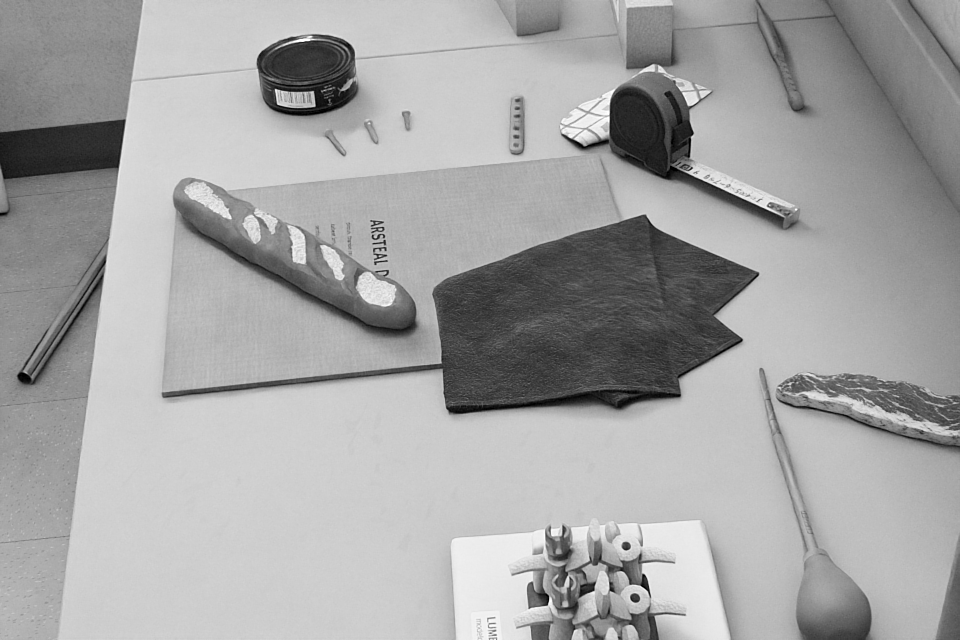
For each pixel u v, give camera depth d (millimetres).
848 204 1173
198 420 1014
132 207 1213
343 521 937
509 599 864
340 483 962
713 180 1192
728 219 1165
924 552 895
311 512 944
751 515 925
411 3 1463
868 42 1321
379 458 978
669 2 1314
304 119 1305
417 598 886
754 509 929
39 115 2894
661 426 990
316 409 1017
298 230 1127
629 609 778
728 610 869
